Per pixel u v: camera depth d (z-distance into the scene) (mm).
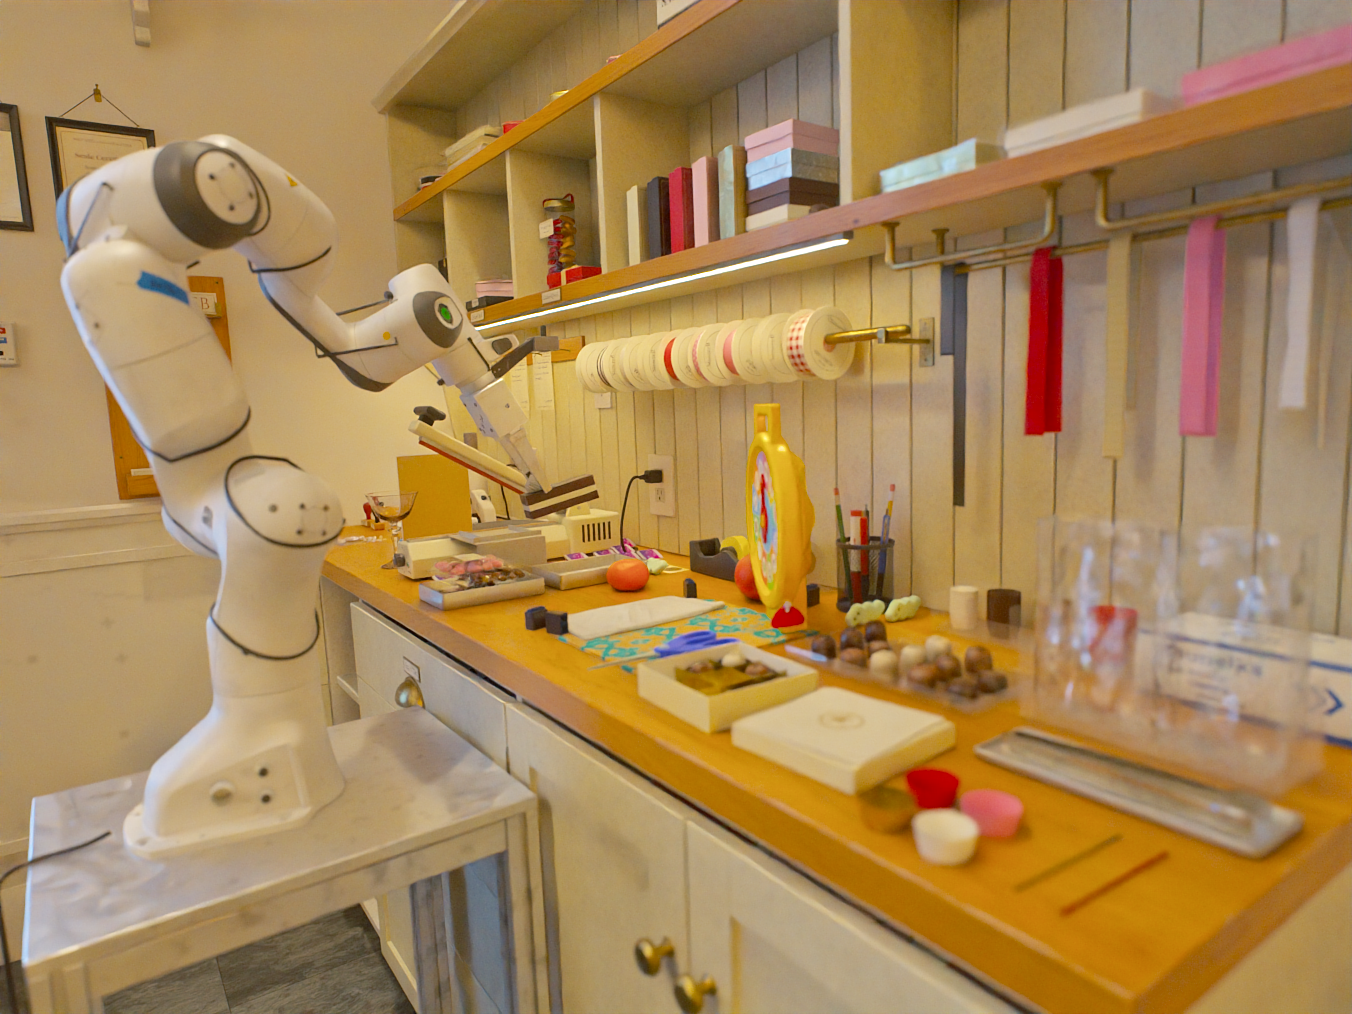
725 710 780
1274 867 527
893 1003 557
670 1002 796
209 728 926
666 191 1350
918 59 1034
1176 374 893
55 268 1902
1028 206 922
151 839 887
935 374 1142
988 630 1030
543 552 1528
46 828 936
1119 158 730
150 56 1967
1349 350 771
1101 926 476
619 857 866
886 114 1011
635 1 1609
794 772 686
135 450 2007
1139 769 638
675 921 773
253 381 2150
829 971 606
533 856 977
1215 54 833
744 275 1356
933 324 1134
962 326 1033
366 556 1802
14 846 1947
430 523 1801
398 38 2277
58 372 1921
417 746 1126
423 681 1316
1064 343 990
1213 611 888
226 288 2097
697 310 1554
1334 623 803
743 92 1392
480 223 2052
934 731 709
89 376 1955
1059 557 1024
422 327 1185
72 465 1951
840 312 1196
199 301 2023
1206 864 534
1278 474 827
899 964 549
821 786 660
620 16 1655
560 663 1001
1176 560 914
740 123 1406
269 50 2105
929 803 612
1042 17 970
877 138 1005
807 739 696
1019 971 474
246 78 2082
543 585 1375
